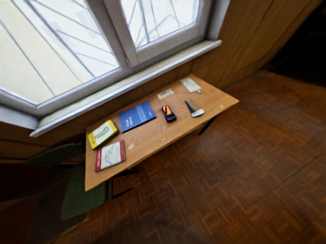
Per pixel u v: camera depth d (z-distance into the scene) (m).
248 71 1.480
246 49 0.993
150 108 0.664
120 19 0.456
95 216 0.954
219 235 0.715
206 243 0.707
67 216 0.638
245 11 0.643
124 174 0.775
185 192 0.903
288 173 0.821
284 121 1.063
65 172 1.162
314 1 0.920
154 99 0.726
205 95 0.633
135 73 0.709
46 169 0.950
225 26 0.659
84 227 0.924
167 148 1.187
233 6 0.577
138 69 0.711
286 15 0.881
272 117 1.116
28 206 1.163
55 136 0.686
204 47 0.699
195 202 0.848
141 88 0.725
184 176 0.978
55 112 0.644
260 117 1.148
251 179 0.852
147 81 0.701
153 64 0.728
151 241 0.774
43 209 1.099
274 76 1.455
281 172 0.834
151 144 0.518
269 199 0.761
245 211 0.753
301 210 0.696
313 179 0.769
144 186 1.007
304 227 0.653
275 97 1.253
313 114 1.038
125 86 0.633
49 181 1.144
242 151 0.989
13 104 0.521
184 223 0.790
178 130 0.529
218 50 0.807
